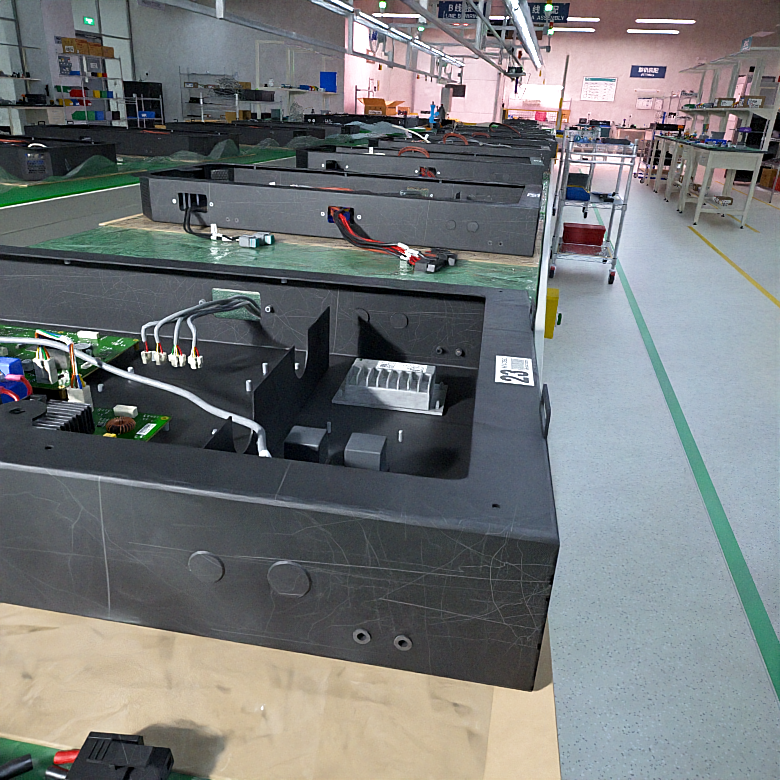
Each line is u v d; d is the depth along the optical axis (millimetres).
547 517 313
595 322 3677
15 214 1694
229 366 727
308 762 300
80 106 13667
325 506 316
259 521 324
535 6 11219
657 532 1850
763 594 1628
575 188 4490
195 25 15373
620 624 1510
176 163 2826
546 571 307
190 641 363
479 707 331
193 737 309
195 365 671
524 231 1328
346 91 15319
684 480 2122
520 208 1313
